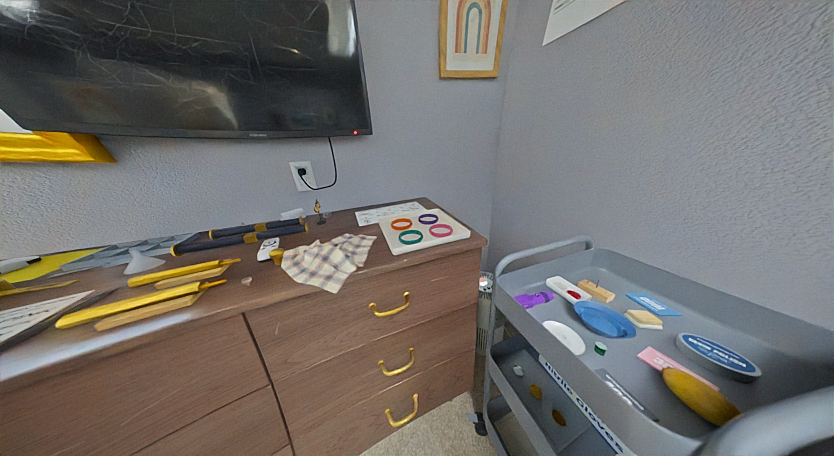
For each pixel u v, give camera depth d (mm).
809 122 444
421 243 536
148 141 652
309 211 849
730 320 516
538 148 849
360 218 773
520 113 903
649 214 597
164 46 561
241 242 611
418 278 549
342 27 643
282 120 665
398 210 831
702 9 512
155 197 695
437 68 832
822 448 520
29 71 537
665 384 413
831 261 453
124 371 394
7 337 409
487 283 1035
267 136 667
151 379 412
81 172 644
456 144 971
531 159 886
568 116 731
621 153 624
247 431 520
